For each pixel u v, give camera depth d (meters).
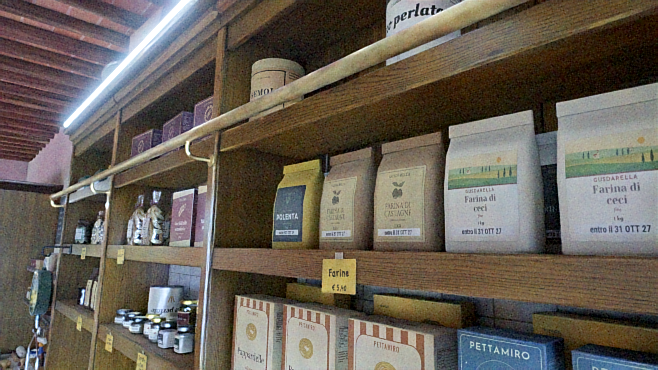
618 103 0.462
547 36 0.452
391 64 0.620
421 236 0.602
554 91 0.647
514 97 0.675
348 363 0.669
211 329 0.947
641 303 0.362
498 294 0.456
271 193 1.098
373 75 0.645
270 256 0.791
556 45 0.506
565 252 0.455
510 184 0.507
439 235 0.605
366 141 0.966
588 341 0.546
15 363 3.325
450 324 0.698
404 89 0.596
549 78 0.600
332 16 0.999
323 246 0.763
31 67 2.968
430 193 0.608
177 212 1.279
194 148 1.121
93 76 3.011
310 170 0.867
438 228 0.606
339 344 0.699
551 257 0.421
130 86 1.567
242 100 1.067
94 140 2.037
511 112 0.736
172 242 1.279
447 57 0.546
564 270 0.410
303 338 0.766
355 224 0.707
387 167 0.674
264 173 1.089
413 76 0.585
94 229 2.059
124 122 1.697
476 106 0.720
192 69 1.203
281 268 0.760
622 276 0.374
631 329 0.512
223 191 1.004
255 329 0.884
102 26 2.466
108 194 1.659
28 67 2.956
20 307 3.702
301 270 0.716
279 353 0.837
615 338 0.523
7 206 3.714
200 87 1.463
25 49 2.700
